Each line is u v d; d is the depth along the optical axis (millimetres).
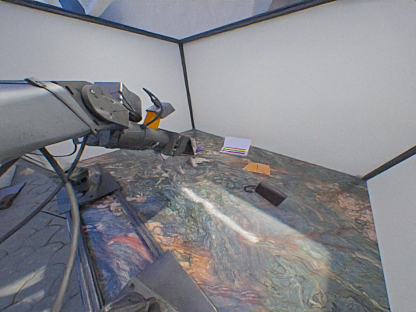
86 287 263
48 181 1408
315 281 284
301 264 310
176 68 835
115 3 1022
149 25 938
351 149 559
